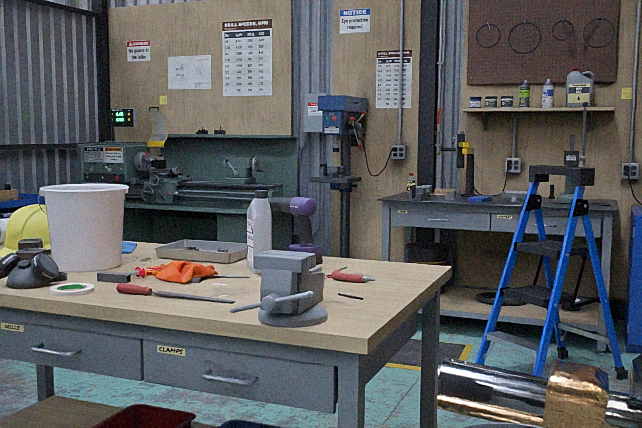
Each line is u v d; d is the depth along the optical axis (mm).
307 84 5663
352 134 5195
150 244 2767
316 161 5704
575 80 4670
